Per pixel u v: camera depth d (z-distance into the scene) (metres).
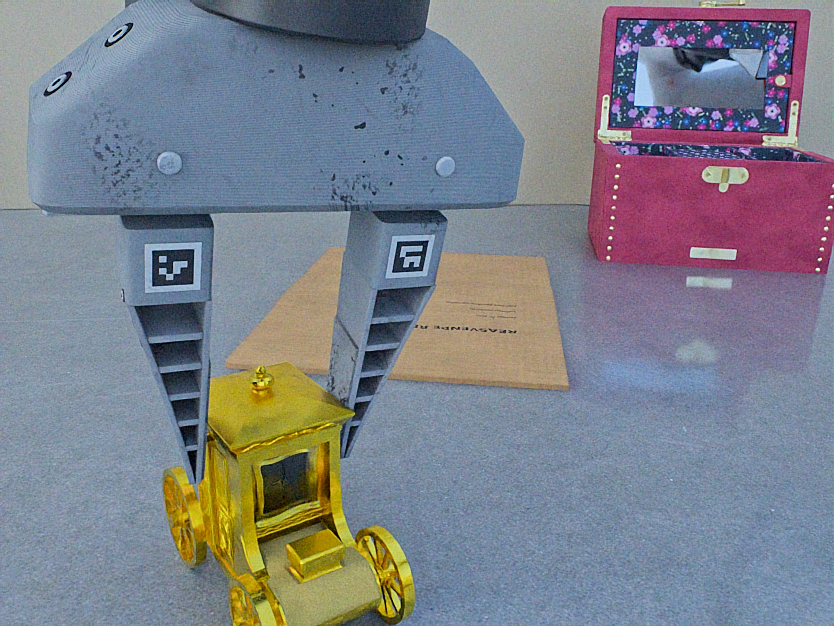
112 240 0.758
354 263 0.238
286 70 0.175
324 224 0.847
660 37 0.800
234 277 0.644
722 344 0.516
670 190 0.688
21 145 0.869
